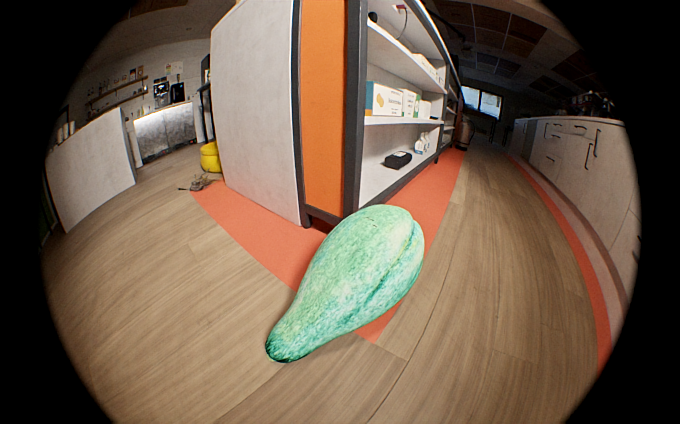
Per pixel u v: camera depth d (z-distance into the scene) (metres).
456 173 1.231
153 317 0.299
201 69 2.392
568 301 0.285
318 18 0.254
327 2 0.217
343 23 0.241
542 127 1.265
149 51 1.200
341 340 0.336
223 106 0.623
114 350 0.162
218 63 0.515
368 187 0.684
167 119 2.105
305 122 0.434
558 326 0.238
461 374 0.245
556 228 0.663
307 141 0.460
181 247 0.530
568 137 0.688
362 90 0.318
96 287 0.277
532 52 1.097
